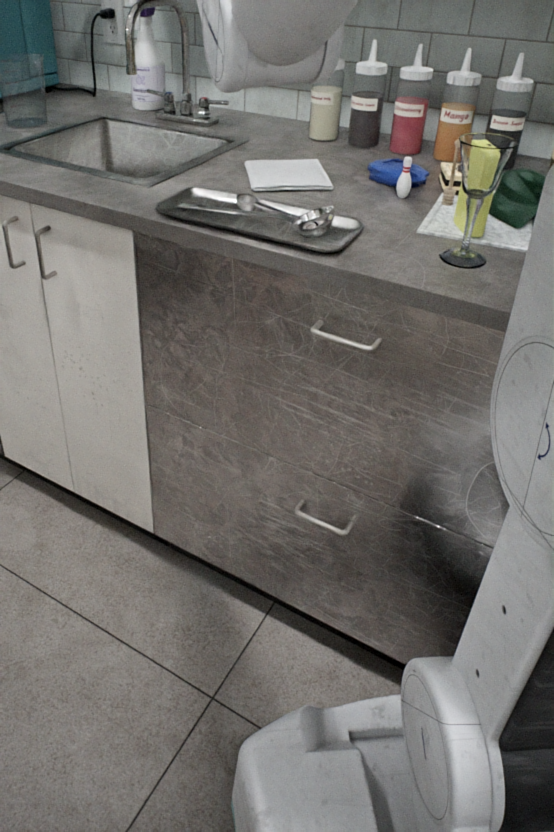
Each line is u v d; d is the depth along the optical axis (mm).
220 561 1463
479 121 1426
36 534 1685
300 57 488
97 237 1209
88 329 1343
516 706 574
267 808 833
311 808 833
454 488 1035
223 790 1192
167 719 1297
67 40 1916
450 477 1029
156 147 1586
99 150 1654
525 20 1299
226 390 1209
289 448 1189
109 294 1261
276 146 1450
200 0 545
